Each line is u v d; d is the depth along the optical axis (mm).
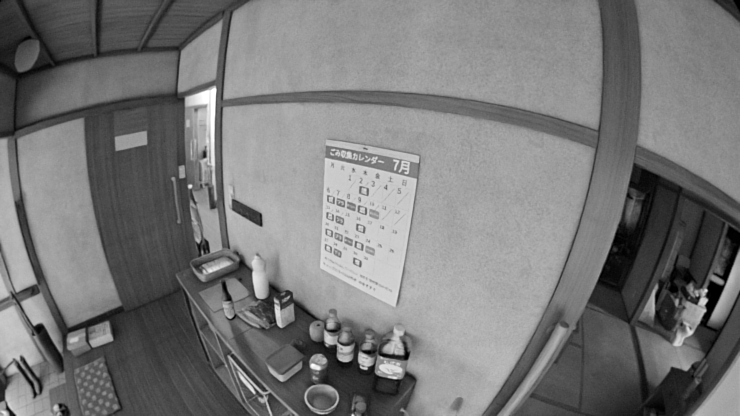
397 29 730
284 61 1060
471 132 702
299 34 969
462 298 848
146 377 1502
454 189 779
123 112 1626
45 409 632
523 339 739
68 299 1453
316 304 1341
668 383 805
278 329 1243
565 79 497
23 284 923
